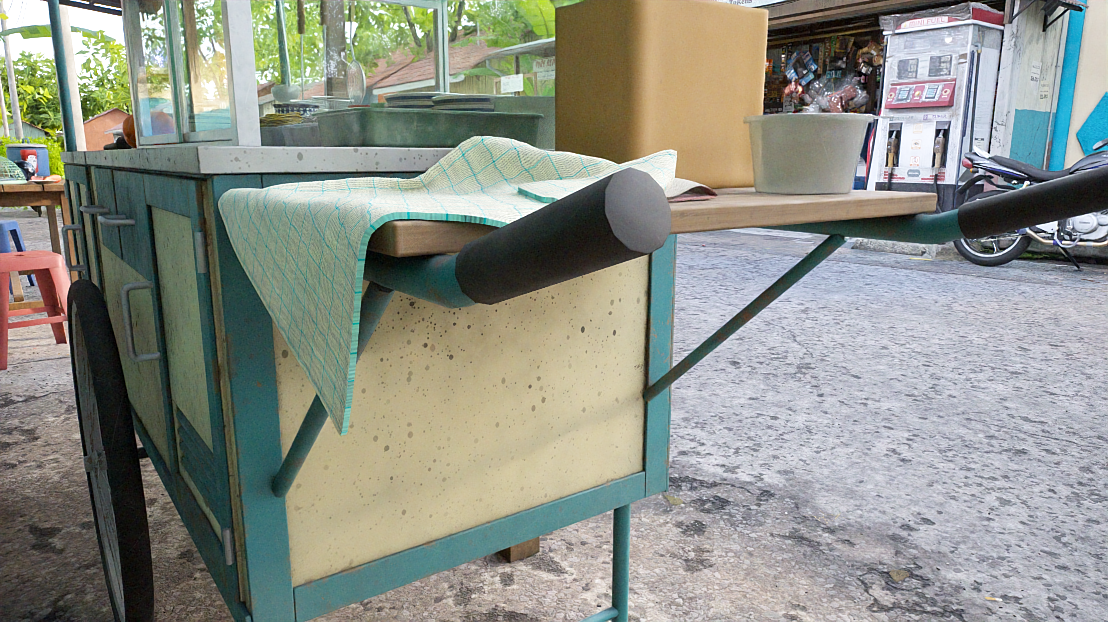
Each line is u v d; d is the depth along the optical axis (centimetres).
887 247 689.8
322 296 49.6
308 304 51.9
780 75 1102.7
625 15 75.5
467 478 94.0
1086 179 61.8
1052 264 615.3
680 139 80.7
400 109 85.9
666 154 60.0
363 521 86.2
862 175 993.7
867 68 920.5
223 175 70.5
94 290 123.9
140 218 104.8
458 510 94.0
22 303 351.5
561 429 102.0
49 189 343.0
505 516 98.5
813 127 989.4
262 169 72.0
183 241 82.8
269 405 76.8
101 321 116.8
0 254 324.1
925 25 676.2
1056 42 732.0
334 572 85.1
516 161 61.5
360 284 43.7
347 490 84.4
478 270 36.8
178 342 93.2
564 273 32.7
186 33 558.7
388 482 87.3
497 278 35.9
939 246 666.8
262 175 72.7
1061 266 605.9
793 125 1265.2
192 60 564.0
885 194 72.9
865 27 967.9
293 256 53.5
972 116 664.9
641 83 75.9
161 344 101.0
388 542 88.7
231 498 78.8
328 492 83.0
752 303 92.2
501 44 1510.5
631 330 106.8
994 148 697.9
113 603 142.1
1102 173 61.0
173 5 94.9
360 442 84.3
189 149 70.9
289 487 77.8
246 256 62.3
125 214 116.9
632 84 76.0
